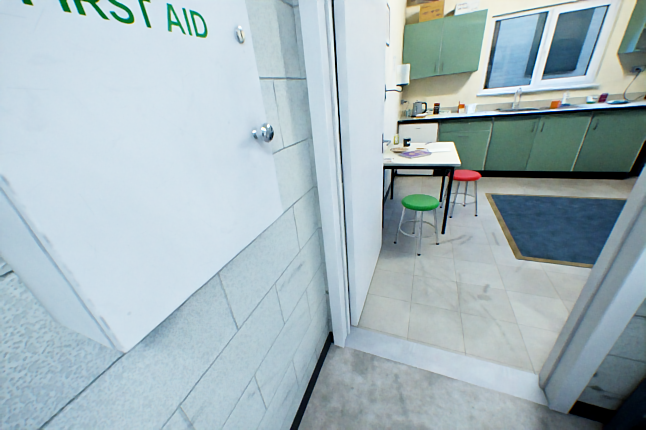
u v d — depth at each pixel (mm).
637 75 3085
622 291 802
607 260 860
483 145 3540
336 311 1374
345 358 1437
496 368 1302
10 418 300
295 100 869
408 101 4145
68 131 211
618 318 843
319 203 1107
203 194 348
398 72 2334
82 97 218
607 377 965
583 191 3007
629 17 2910
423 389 1250
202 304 562
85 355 365
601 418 1054
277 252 847
